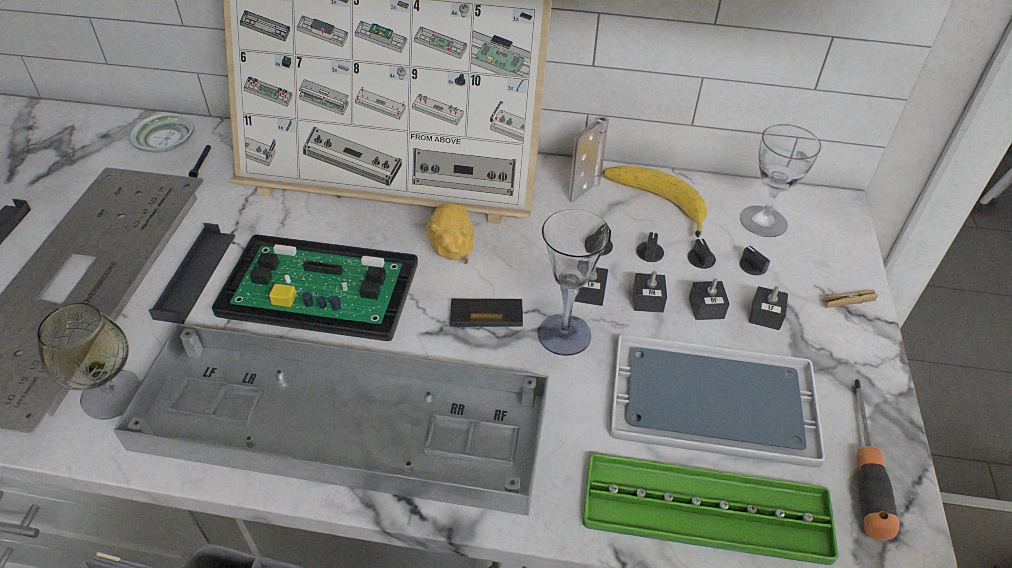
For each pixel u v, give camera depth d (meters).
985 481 1.845
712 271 1.026
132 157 1.170
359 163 1.086
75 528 1.052
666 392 0.874
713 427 0.843
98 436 0.832
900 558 0.755
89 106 1.261
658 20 1.008
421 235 1.062
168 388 0.874
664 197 1.122
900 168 1.113
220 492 0.790
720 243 1.064
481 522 0.774
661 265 1.032
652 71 1.063
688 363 0.903
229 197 1.109
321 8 1.005
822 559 0.740
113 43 1.170
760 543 0.760
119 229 1.038
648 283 0.960
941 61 0.987
